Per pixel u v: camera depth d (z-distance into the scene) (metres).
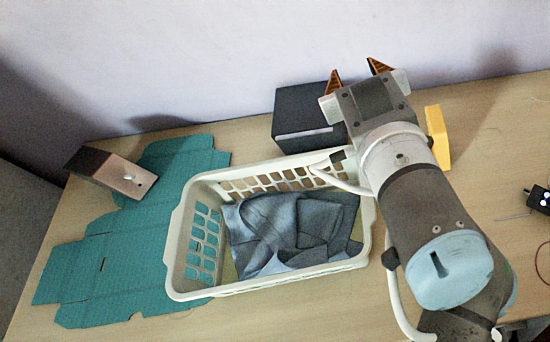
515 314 0.629
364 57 0.784
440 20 0.738
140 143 0.843
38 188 0.894
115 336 0.641
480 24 0.762
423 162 0.361
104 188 0.781
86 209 0.766
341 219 0.713
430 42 0.779
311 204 0.715
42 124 0.793
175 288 0.574
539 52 0.853
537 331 1.026
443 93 0.875
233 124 0.858
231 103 0.831
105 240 0.727
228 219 0.705
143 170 0.772
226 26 0.675
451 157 0.787
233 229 0.711
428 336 0.334
